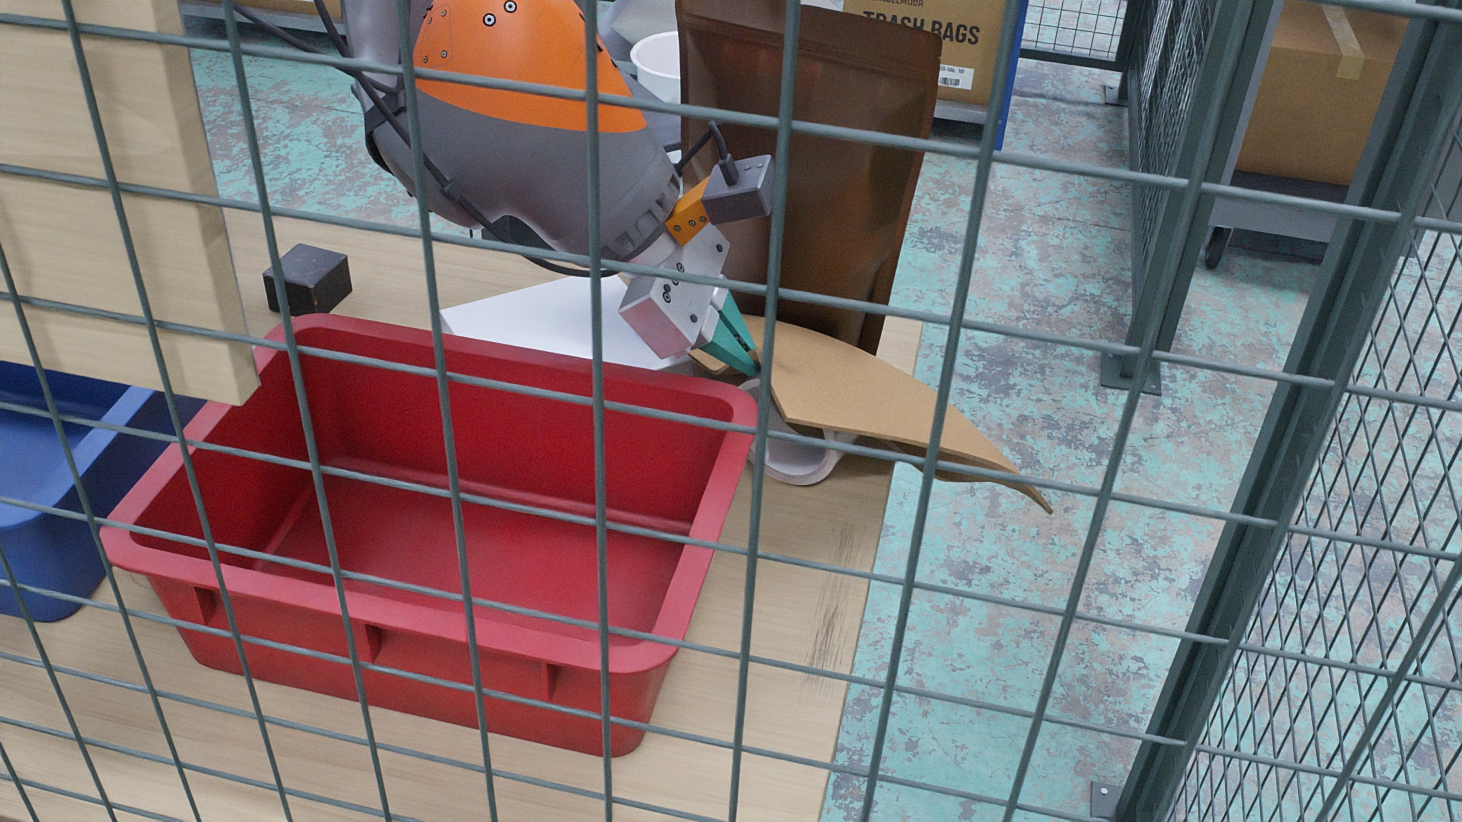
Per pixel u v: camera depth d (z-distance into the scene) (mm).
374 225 381
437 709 820
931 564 2245
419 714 830
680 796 801
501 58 801
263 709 835
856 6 3288
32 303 430
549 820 783
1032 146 3472
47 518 821
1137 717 2007
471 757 815
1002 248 3060
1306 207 315
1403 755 934
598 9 4049
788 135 331
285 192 3105
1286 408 1362
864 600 936
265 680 846
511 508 438
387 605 749
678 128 1622
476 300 1202
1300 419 1330
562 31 815
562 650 730
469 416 970
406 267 1240
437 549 949
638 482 968
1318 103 2866
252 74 3592
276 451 941
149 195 394
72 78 374
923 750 1942
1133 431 2554
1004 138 3500
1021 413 2581
